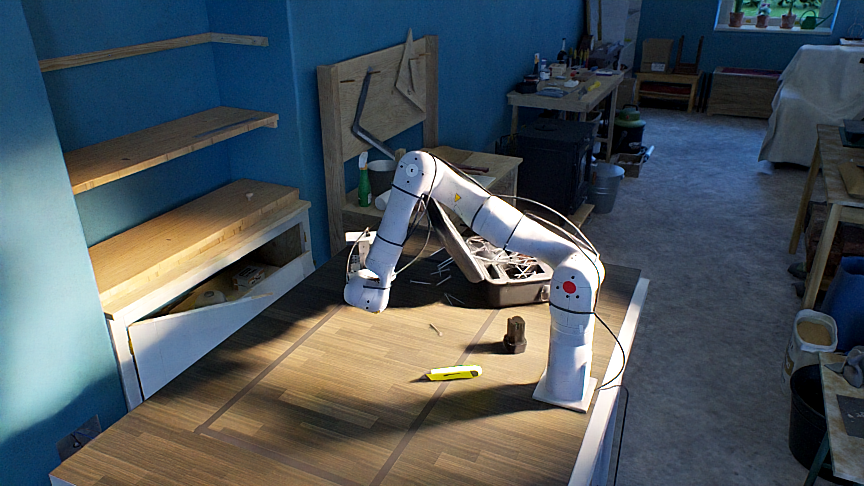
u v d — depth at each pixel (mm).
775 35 7047
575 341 1391
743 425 2709
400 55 3128
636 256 4104
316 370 1574
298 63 2541
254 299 2171
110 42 2249
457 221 2765
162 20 2422
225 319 2153
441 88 3762
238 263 2990
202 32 2603
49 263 1756
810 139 5306
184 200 2677
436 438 1362
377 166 2972
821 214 3567
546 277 1805
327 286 1947
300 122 2622
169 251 2205
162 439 1366
